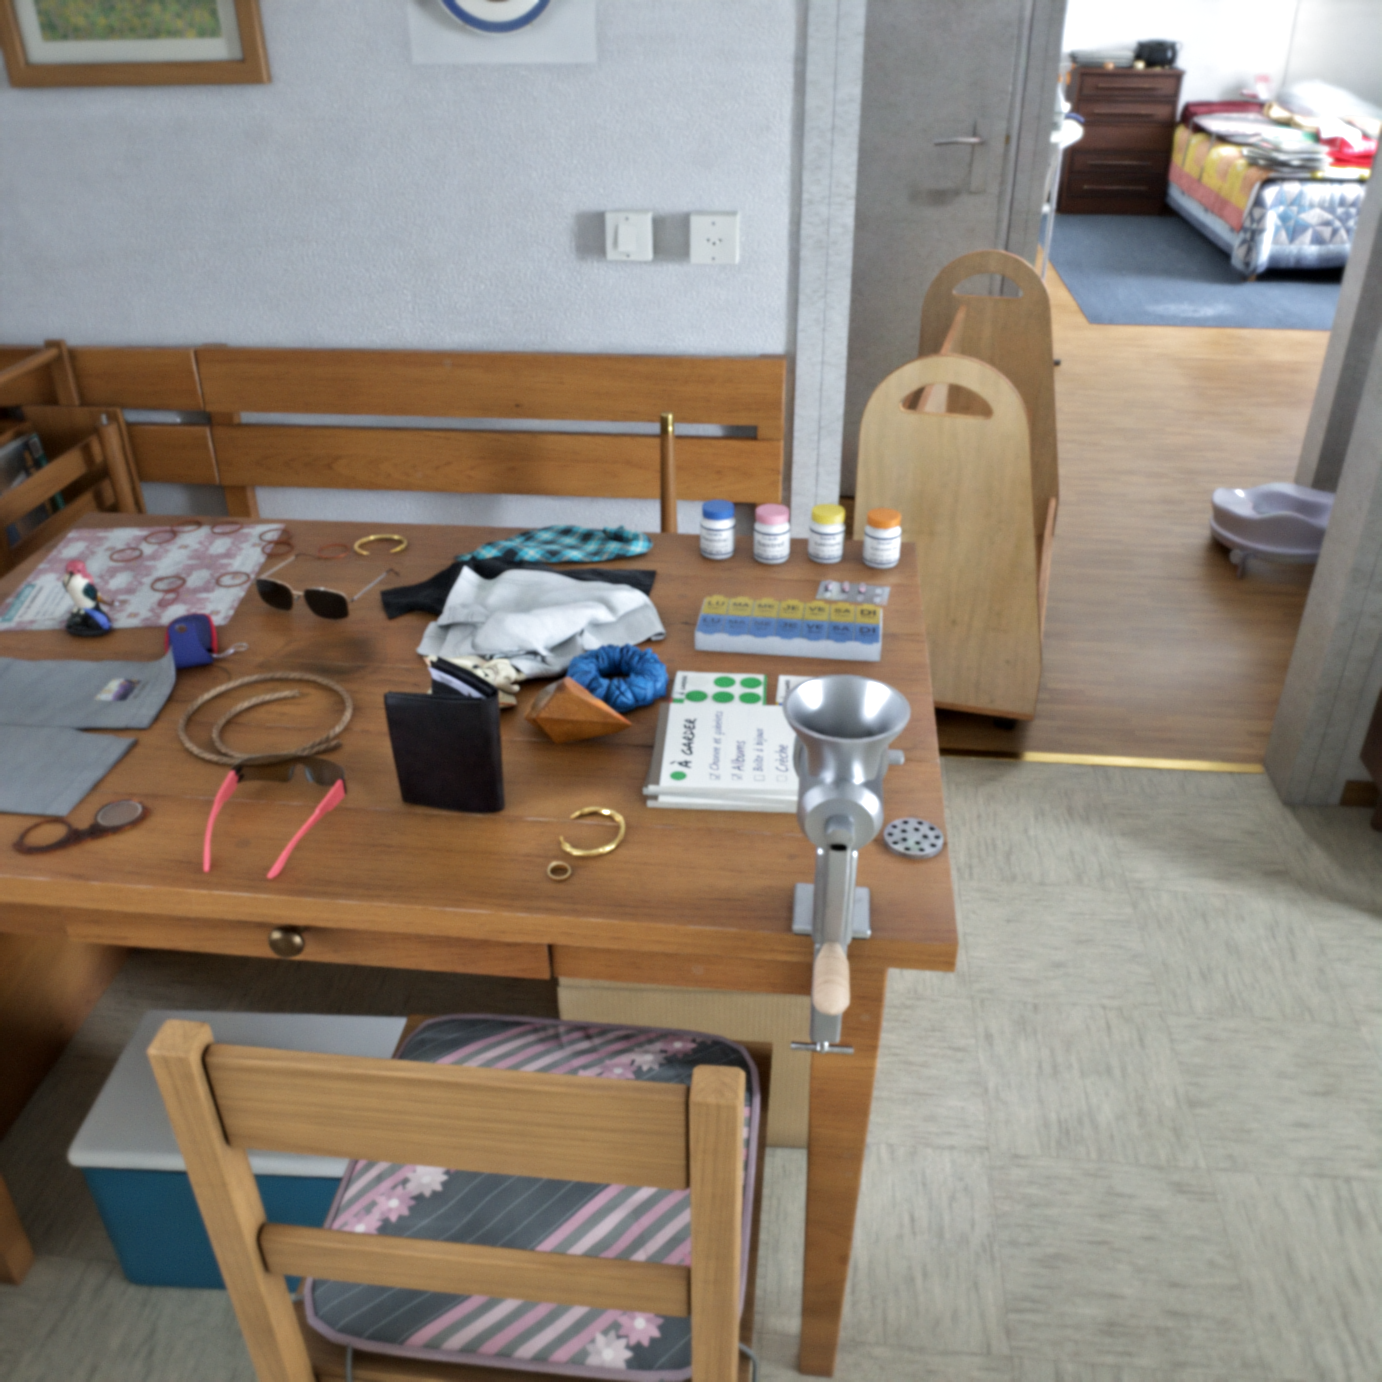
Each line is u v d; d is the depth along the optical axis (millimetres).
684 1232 1091
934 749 1266
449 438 2195
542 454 2189
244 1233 876
